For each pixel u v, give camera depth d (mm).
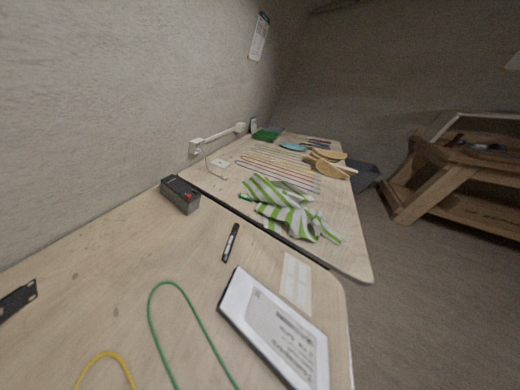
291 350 232
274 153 975
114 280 328
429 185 983
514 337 608
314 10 1467
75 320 272
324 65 1521
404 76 1223
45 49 268
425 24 1105
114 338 253
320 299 303
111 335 256
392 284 768
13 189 308
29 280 326
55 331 259
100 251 385
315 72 1580
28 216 346
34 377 218
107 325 267
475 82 1039
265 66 1116
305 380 209
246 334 247
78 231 437
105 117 391
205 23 524
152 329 260
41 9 248
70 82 311
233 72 797
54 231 404
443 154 916
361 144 1491
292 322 260
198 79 608
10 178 298
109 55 345
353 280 343
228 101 881
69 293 307
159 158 613
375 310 677
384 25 1224
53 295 304
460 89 1081
